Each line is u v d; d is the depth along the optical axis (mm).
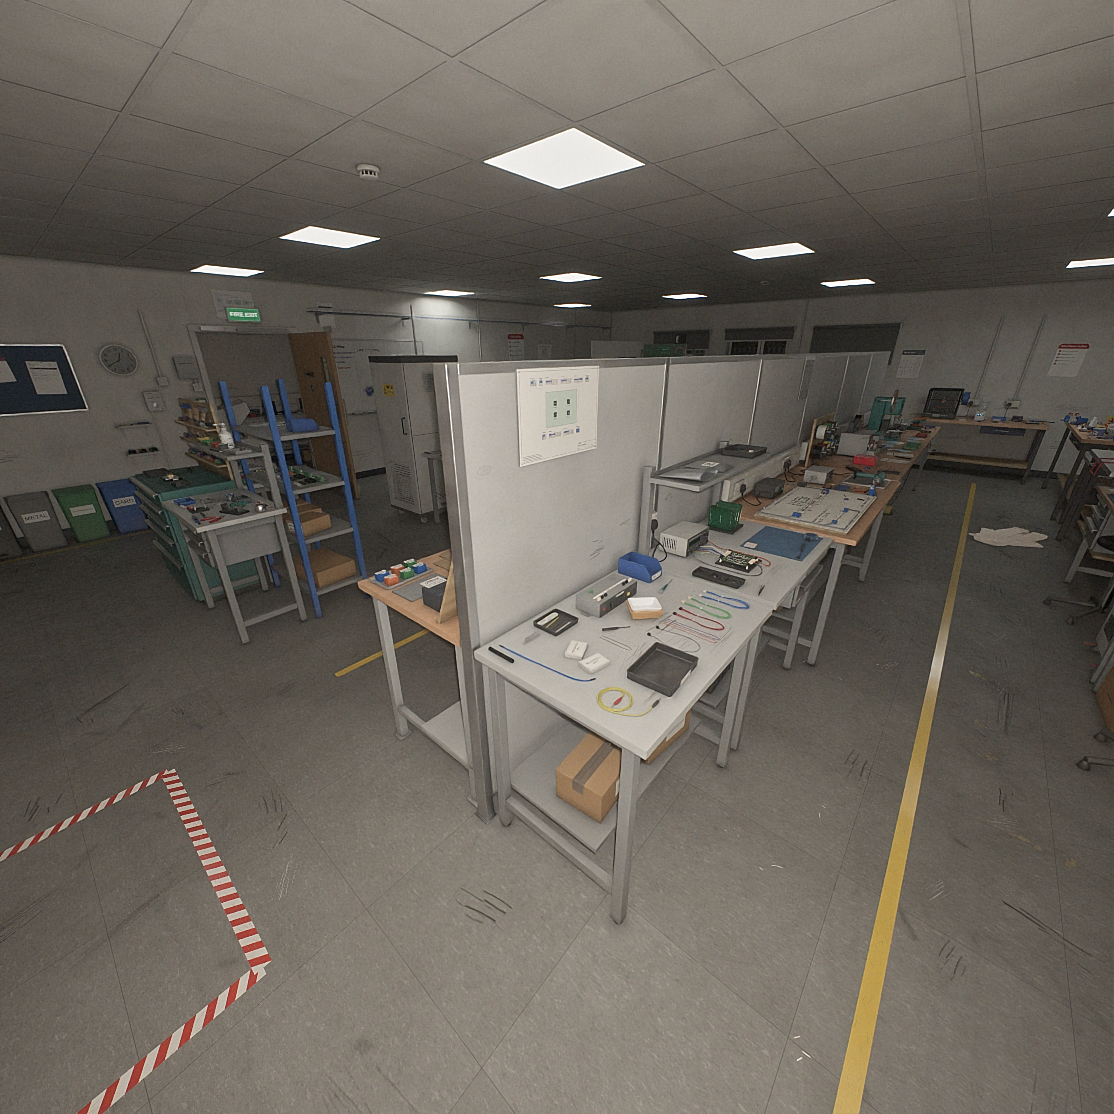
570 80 1565
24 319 4391
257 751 2294
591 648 1602
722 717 2265
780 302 8539
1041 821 1929
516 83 1580
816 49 1412
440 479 5299
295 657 3000
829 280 6141
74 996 1423
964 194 2748
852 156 2196
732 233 3629
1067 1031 1336
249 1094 1232
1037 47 1410
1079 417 5837
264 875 1749
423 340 7462
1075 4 1234
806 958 1500
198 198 2728
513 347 8874
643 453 2119
